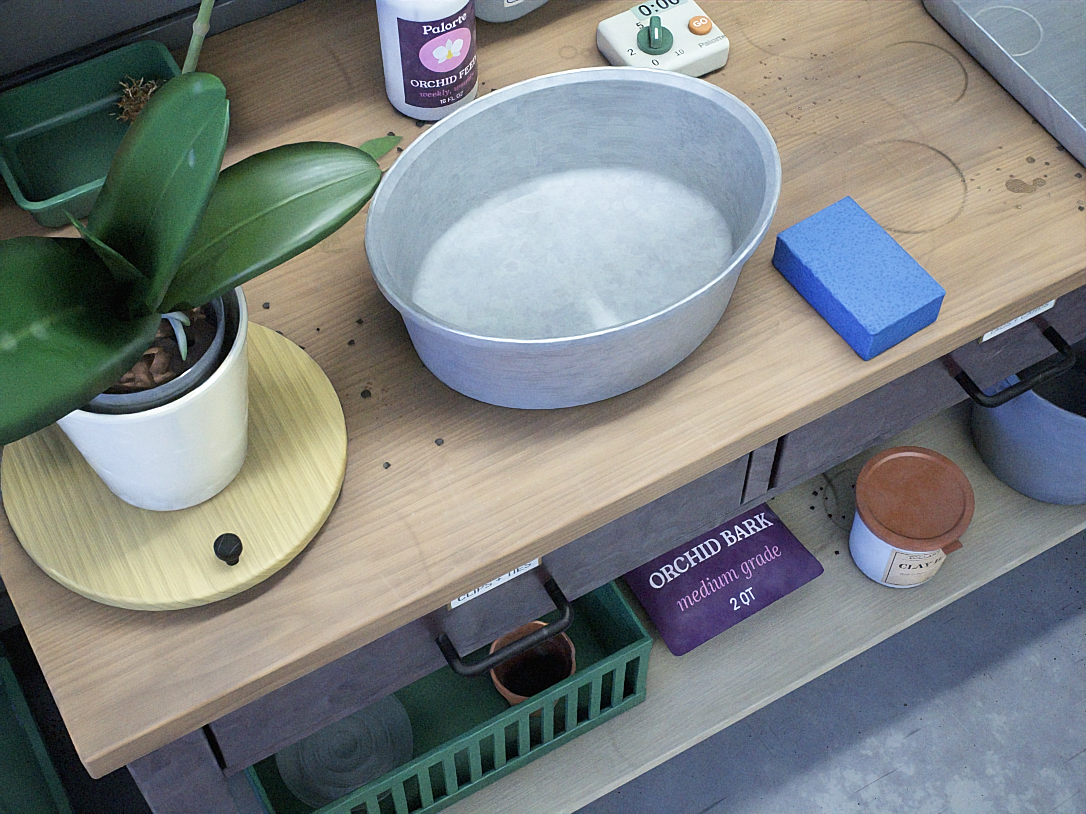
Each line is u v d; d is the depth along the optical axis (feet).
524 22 4.472
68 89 4.215
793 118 4.271
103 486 3.534
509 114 3.872
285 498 3.516
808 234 3.902
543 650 5.575
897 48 4.414
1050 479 5.923
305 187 3.042
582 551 3.923
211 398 3.165
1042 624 6.539
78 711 3.349
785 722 6.308
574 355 3.530
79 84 4.221
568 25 4.465
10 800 5.638
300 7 4.506
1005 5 4.485
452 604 3.764
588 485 3.648
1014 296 3.944
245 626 3.456
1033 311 4.222
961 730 6.288
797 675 5.705
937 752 6.239
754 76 4.356
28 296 2.741
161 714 3.345
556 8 4.503
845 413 4.109
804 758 6.226
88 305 2.942
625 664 5.286
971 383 4.268
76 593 3.500
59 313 2.818
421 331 3.597
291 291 3.955
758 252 4.020
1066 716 6.320
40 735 5.679
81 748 3.305
